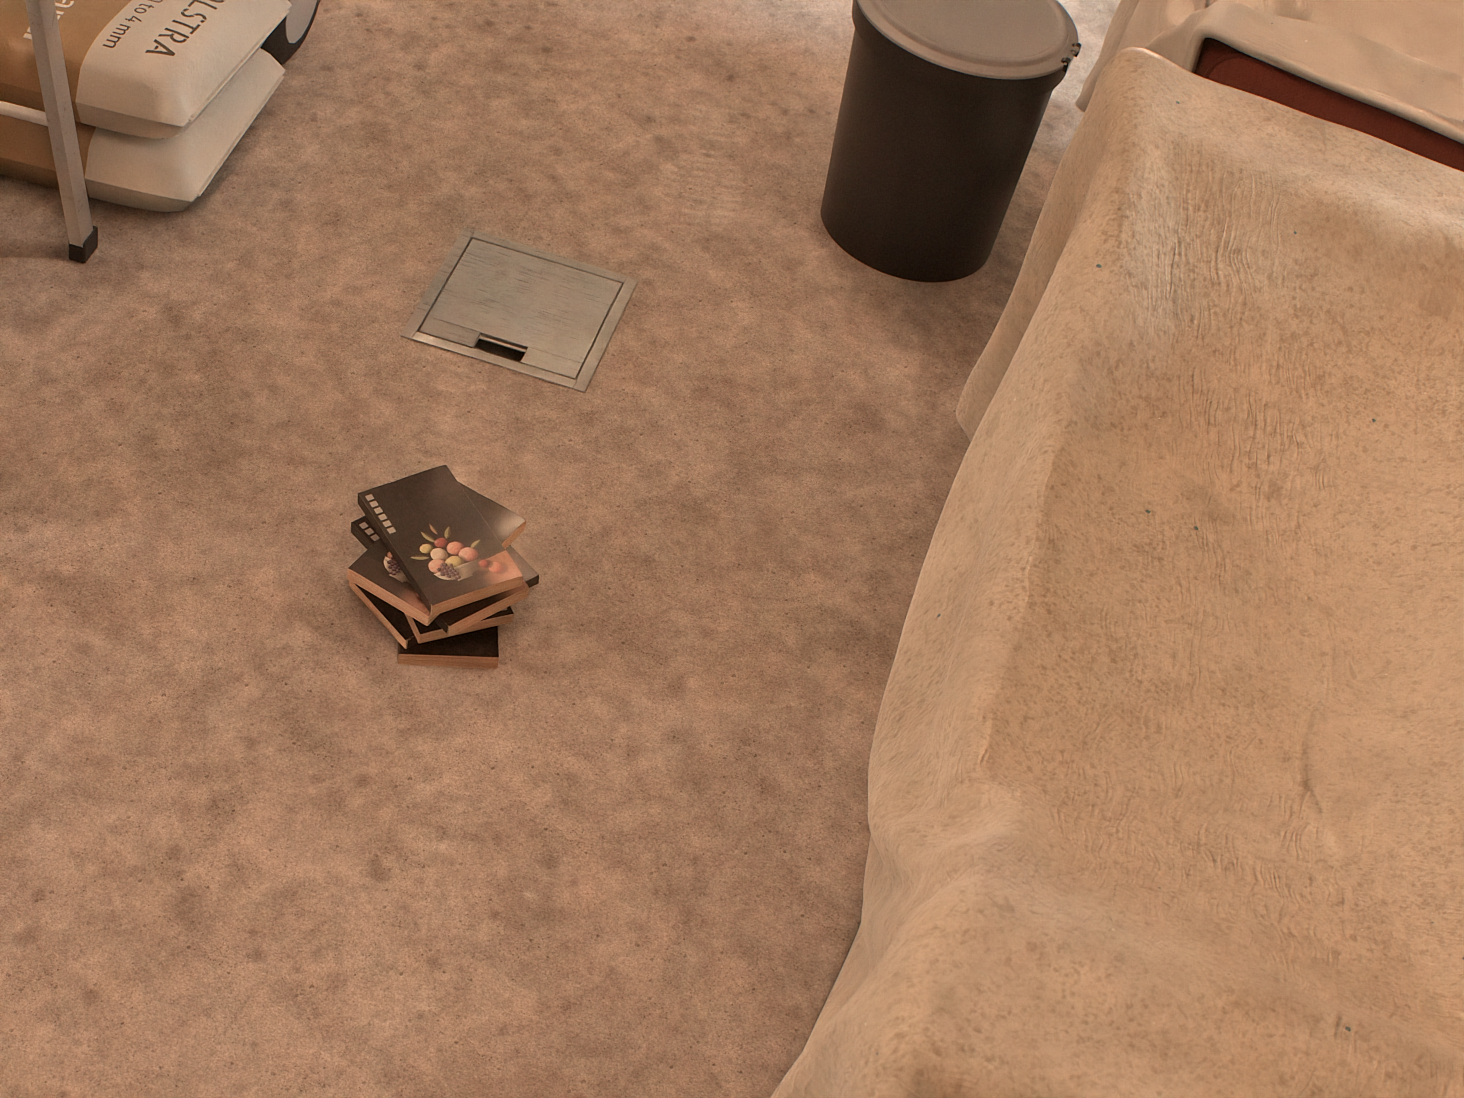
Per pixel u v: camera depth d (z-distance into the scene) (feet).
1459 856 5.696
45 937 7.143
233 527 8.302
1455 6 8.562
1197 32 7.618
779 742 7.937
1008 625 6.331
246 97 9.486
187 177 9.134
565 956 7.302
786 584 8.408
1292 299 7.033
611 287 9.344
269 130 9.807
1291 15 8.555
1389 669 6.376
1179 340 7.006
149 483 8.399
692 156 9.995
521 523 8.074
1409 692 6.281
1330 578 6.626
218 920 7.252
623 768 7.796
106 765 7.582
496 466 8.630
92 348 8.824
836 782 7.853
